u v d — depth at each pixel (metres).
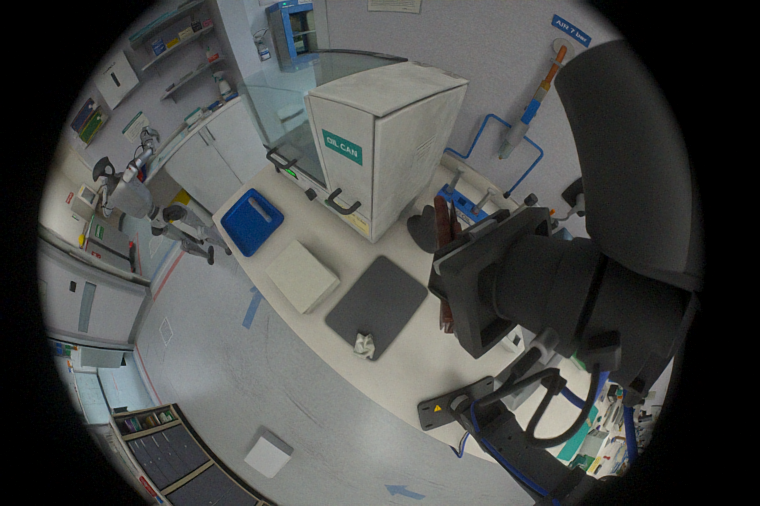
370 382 0.322
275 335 1.154
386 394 0.313
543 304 0.059
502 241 0.086
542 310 0.060
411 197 0.398
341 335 0.351
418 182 0.362
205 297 1.214
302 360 1.105
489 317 0.113
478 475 0.682
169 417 0.590
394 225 0.438
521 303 0.072
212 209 1.272
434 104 0.179
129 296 0.830
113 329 0.593
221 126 0.873
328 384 1.054
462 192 0.480
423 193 0.473
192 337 1.080
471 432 0.190
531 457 0.077
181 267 1.294
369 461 0.826
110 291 0.568
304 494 0.624
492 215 0.116
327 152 0.237
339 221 0.440
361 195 0.273
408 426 0.944
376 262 0.404
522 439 0.111
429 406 0.293
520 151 0.311
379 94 0.143
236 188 1.374
